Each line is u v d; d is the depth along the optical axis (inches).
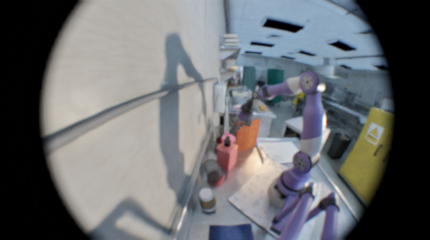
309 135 8.36
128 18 2.83
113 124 3.26
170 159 8.36
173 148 9.01
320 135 7.59
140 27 3.75
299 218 2.46
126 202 3.14
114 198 2.58
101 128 2.65
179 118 10.26
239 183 16.52
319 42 88.56
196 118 16.00
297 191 9.27
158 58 6.03
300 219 2.40
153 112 6.24
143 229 3.47
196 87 15.15
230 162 18.74
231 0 55.04
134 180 4.08
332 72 114.44
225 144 18.77
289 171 10.45
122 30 2.80
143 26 3.92
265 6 56.34
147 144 5.59
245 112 18.17
